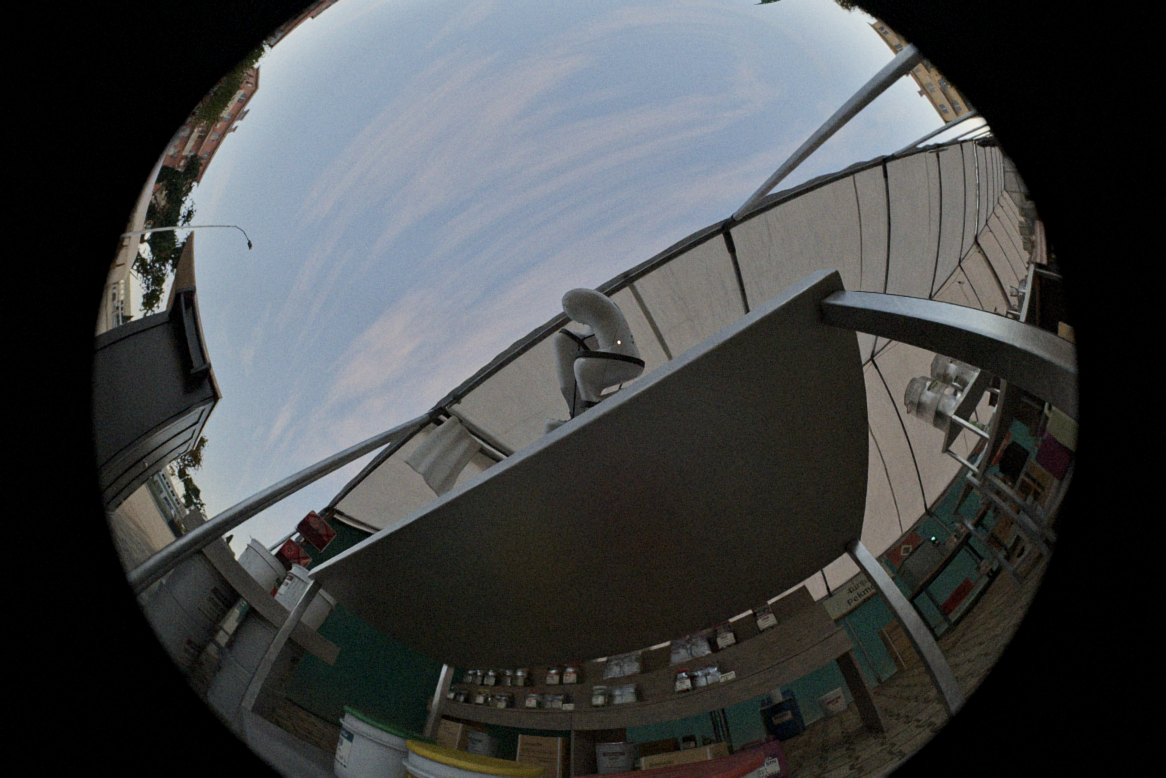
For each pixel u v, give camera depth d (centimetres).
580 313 64.6
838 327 25.9
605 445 31.5
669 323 155.9
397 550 40.4
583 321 69.4
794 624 100.8
